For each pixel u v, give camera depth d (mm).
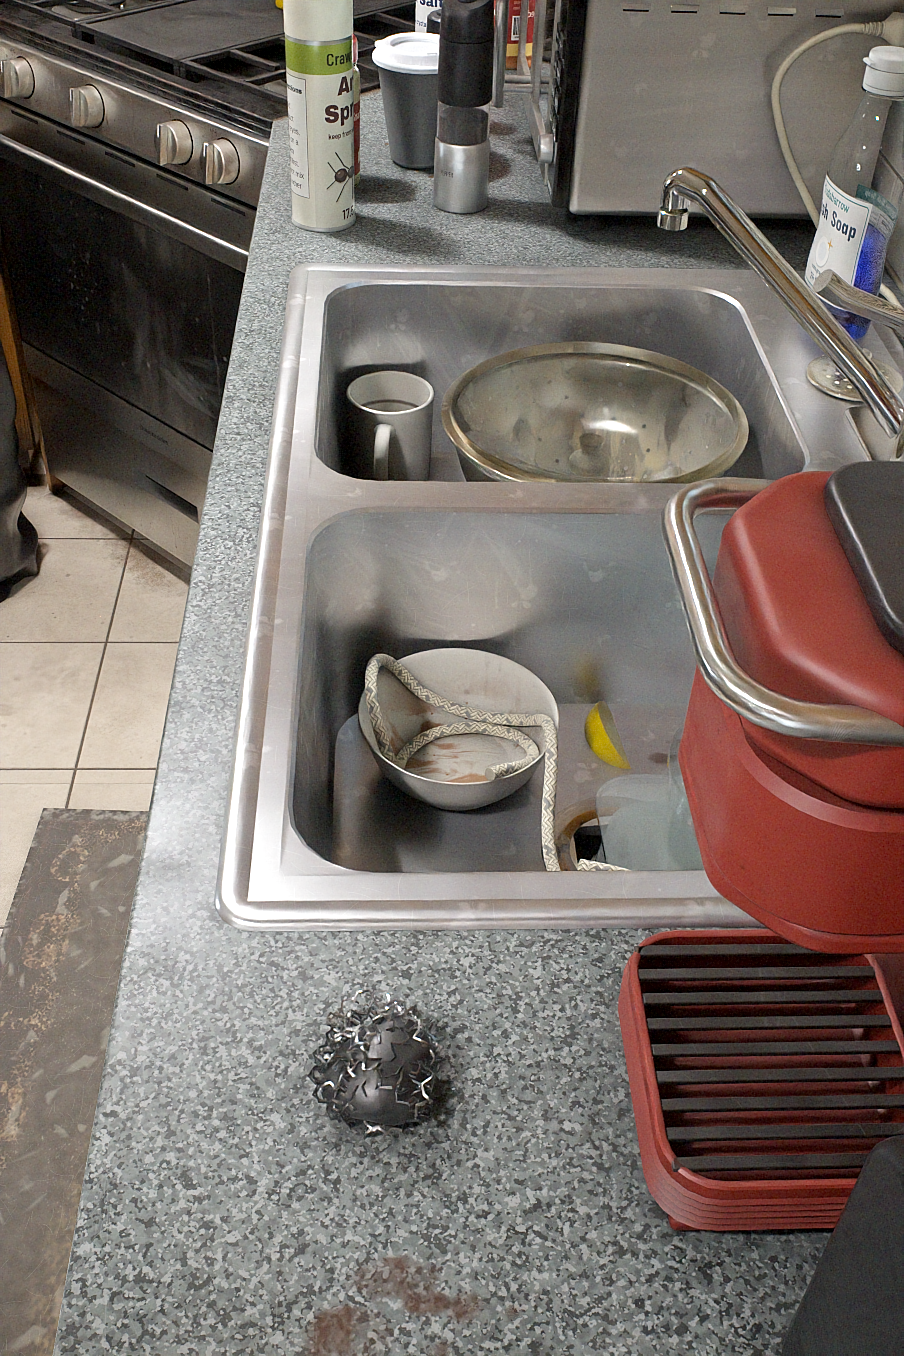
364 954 682
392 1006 622
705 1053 589
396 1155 599
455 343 1315
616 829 1007
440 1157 599
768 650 399
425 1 1619
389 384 1326
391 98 1449
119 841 1946
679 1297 555
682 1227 569
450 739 1059
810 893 430
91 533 2540
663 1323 546
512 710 1056
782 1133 560
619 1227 577
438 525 994
